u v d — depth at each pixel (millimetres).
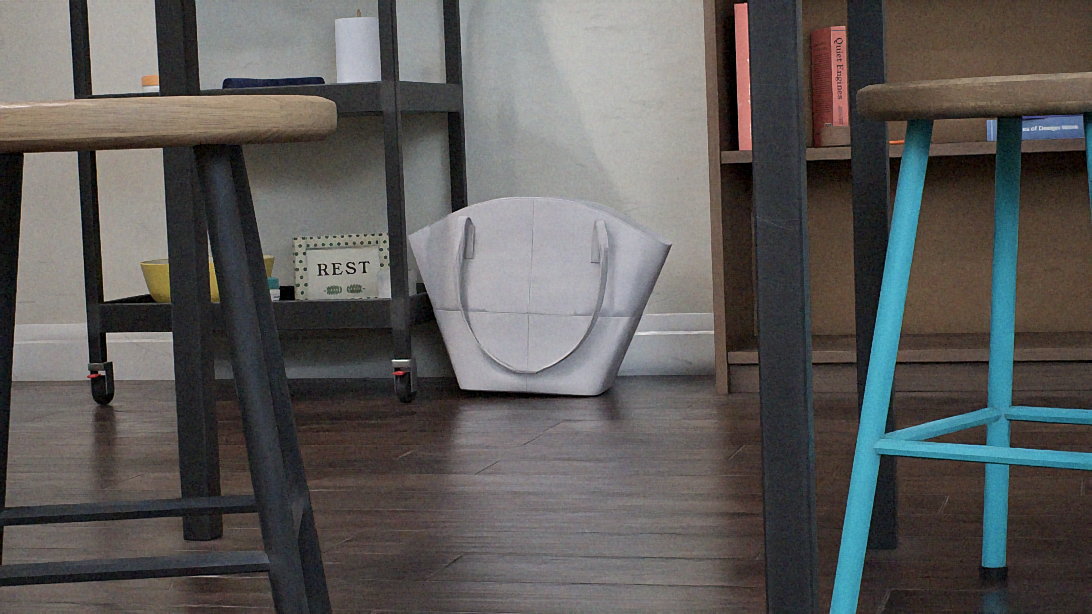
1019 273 3541
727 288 3423
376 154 3850
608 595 1929
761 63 1479
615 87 3721
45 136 1261
